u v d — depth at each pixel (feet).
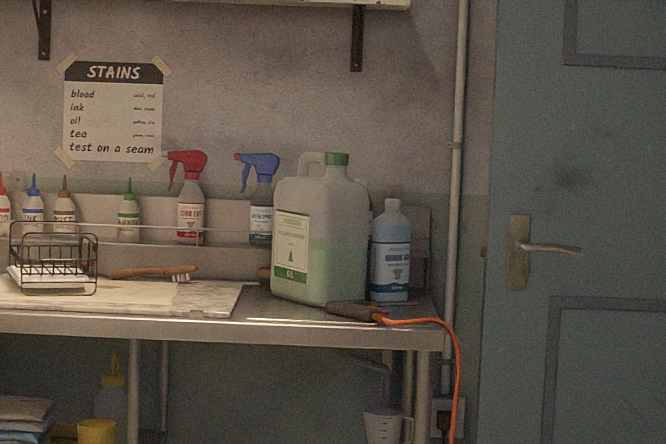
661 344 9.318
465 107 9.861
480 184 9.917
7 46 9.823
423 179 9.914
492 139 9.199
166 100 9.860
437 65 9.831
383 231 9.047
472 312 10.011
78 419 10.098
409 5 9.175
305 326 8.199
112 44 9.820
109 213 9.871
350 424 10.097
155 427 10.102
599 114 9.161
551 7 9.090
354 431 10.102
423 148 9.892
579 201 9.221
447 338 9.959
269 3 9.579
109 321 8.197
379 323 8.297
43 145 9.894
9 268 9.014
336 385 10.067
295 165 9.906
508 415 9.369
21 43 9.820
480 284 9.990
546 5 9.089
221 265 9.907
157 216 9.872
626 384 9.347
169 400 10.081
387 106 9.862
